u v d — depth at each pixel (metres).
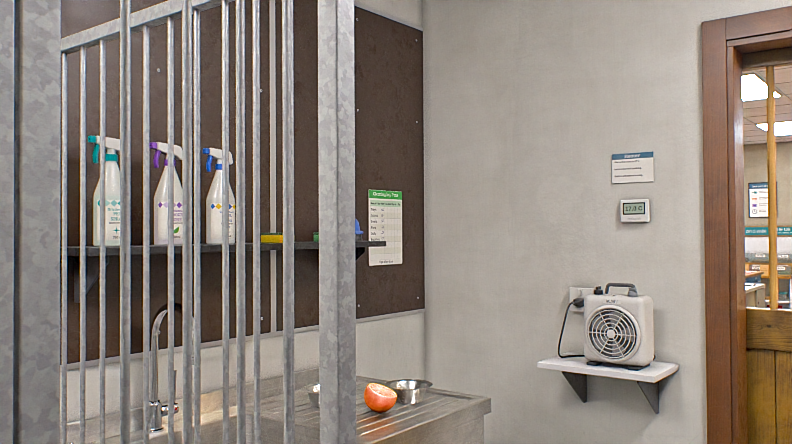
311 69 2.486
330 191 0.917
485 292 2.823
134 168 1.936
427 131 3.008
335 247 0.910
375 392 2.081
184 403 0.741
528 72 2.712
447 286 2.937
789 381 2.299
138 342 1.938
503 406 2.767
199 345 1.117
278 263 2.349
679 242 2.357
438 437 2.044
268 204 2.318
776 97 6.748
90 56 1.841
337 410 0.906
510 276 2.753
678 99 2.363
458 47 2.914
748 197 10.405
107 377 1.870
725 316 2.251
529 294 2.701
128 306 0.688
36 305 0.606
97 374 1.848
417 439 1.953
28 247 0.601
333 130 0.914
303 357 2.441
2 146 0.586
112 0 1.892
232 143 2.204
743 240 2.329
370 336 2.727
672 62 2.377
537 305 2.680
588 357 2.351
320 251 0.927
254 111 1.032
